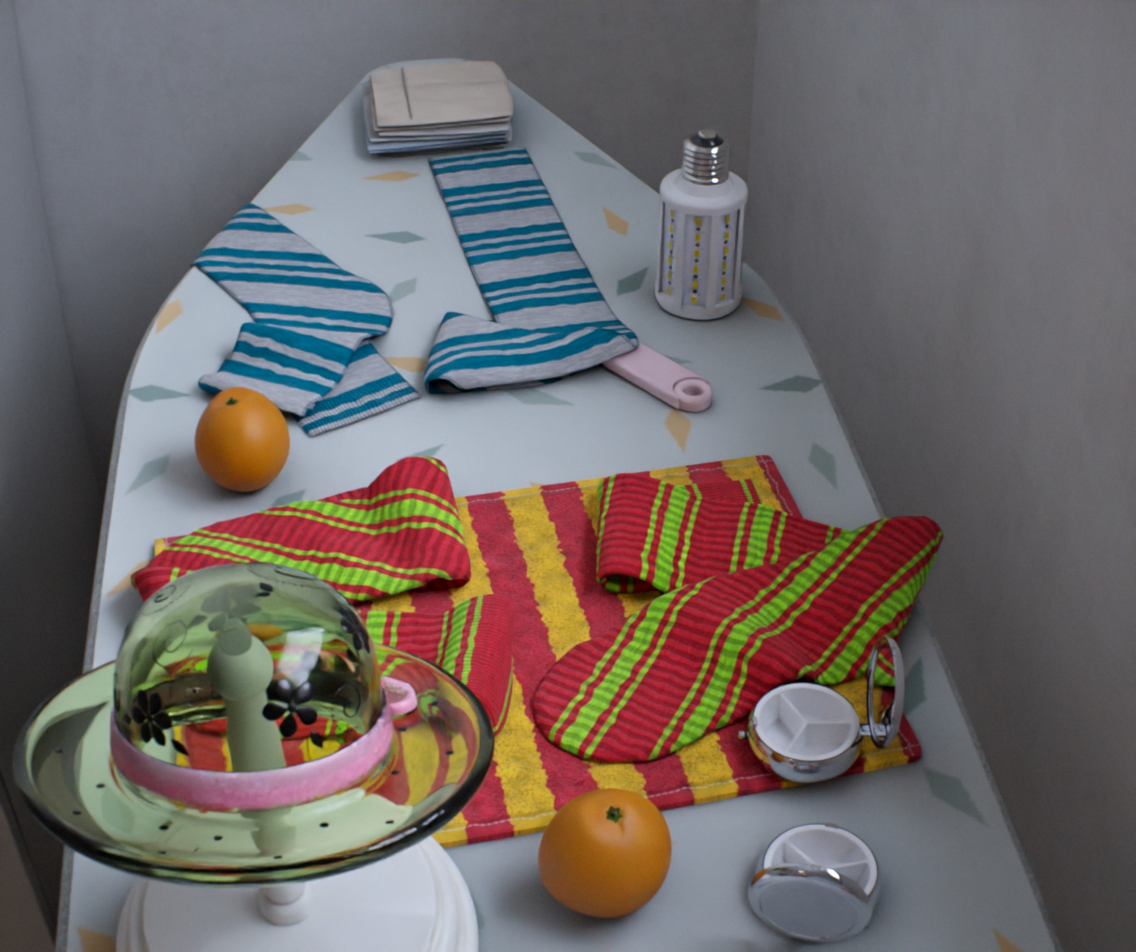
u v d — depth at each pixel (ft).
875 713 2.241
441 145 3.636
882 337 3.764
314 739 1.577
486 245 3.330
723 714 2.292
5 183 4.138
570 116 4.775
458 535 2.524
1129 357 2.469
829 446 2.832
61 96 4.474
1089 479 2.661
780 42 4.439
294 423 2.859
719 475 2.742
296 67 4.545
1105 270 2.527
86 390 5.103
